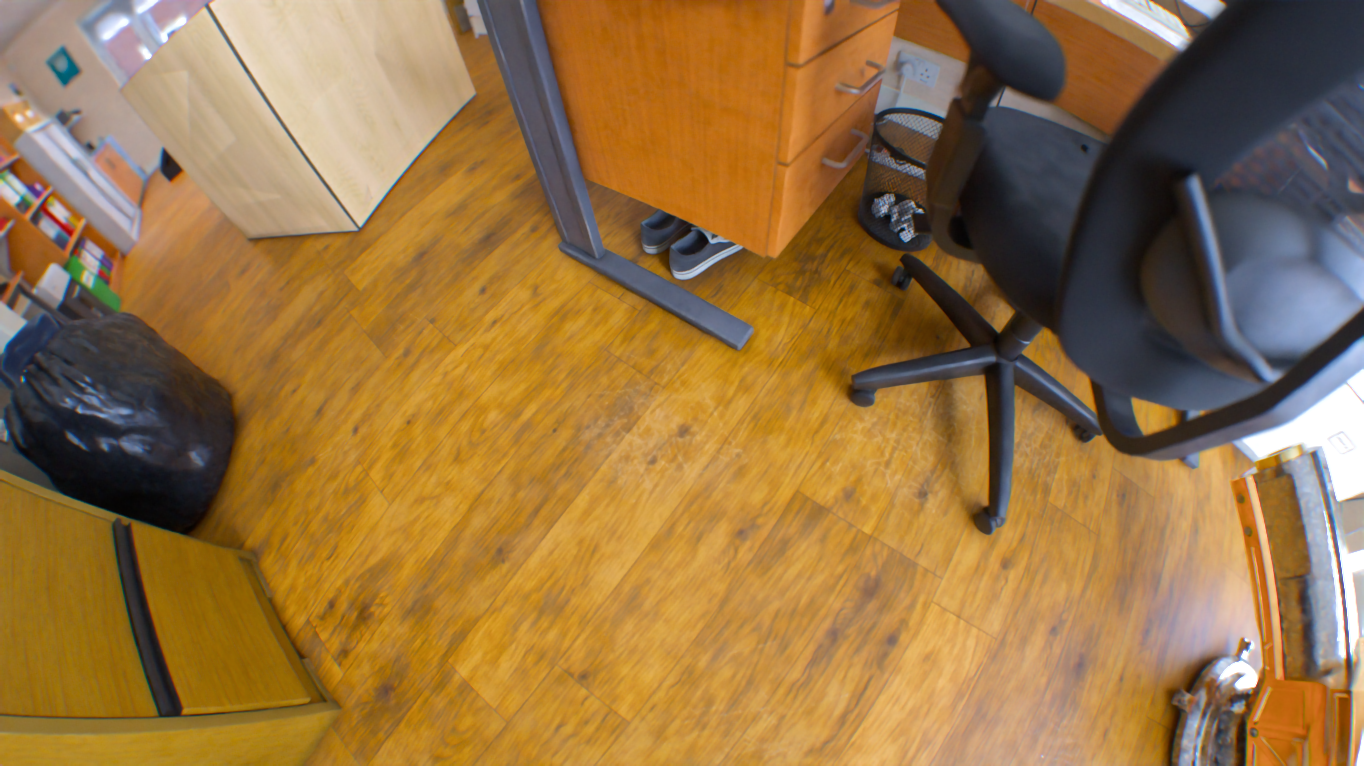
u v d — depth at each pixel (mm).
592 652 661
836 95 538
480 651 657
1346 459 395
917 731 564
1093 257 274
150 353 614
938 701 585
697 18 417
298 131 861
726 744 582
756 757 568
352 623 665
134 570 350
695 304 942
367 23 939
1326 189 94
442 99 1430
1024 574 672
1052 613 628
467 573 725
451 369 935
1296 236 129
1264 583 360
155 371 601
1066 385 851
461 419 875
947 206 456
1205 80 116
